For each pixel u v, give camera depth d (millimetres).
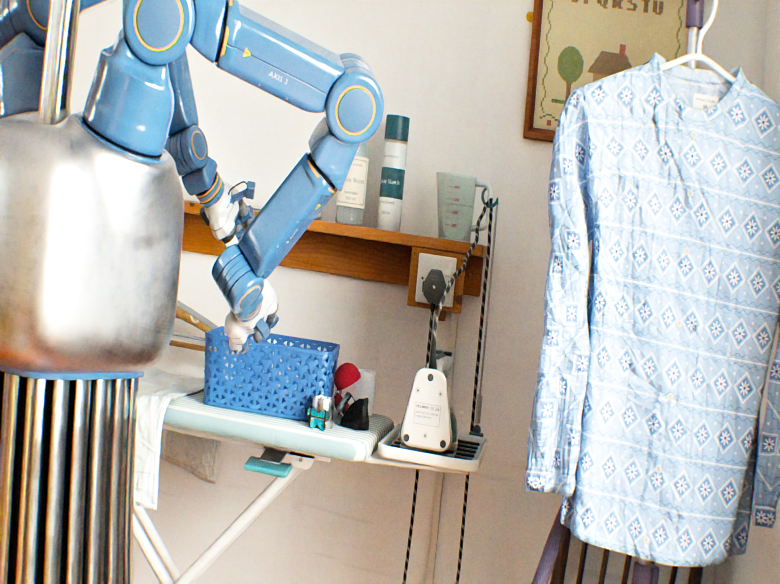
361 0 2553
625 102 1696
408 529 2551
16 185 1451
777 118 1654
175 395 2152
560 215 1721
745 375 1670
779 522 1817
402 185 2453
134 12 1517
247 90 2603
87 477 1617
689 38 1798
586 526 1707
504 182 2503
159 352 1667
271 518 2607
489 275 2512
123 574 1685
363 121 1669
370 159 2555
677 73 1701
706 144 1675
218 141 2617
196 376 2634
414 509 2353
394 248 2529
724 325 1677
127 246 1566
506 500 2512
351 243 2546
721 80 1689
